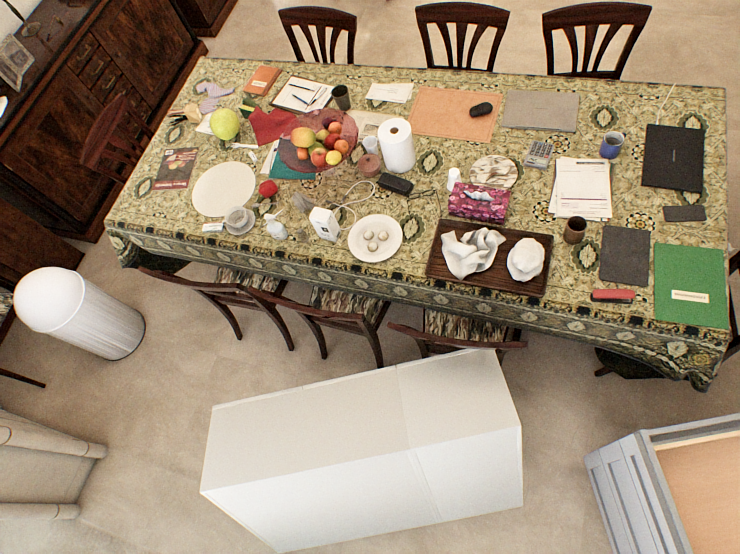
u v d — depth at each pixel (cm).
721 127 198.1
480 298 189.4
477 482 184.9
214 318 292.6
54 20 300.0
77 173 317.1
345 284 219.2
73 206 318.1
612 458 170.8
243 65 274.3
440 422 163.5
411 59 359.7
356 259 203.3
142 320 298.5
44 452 233.4
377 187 218.3
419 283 194.2
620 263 180.4
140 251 272.7
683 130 199.1
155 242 243.4
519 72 334.0
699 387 176.3
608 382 234.5
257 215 224.2
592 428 226.9
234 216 222.5
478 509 205.3
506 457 171.9
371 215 209.4
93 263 330.3
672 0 337.7
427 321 217.4
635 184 194.6
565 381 238.6
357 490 178.4
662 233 183.3
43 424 282.6
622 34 332.0
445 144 221.8
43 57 283.3
